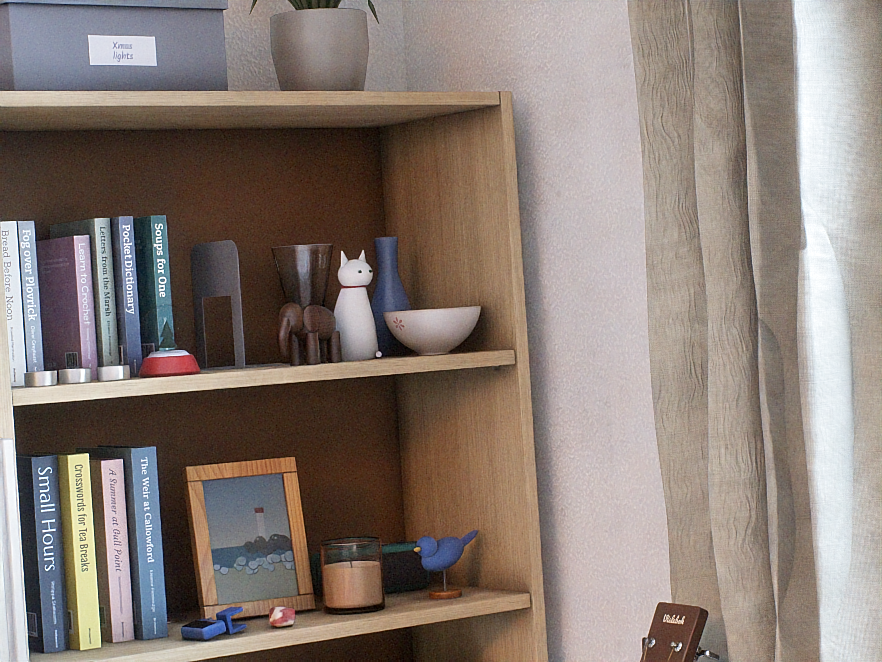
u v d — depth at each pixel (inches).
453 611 114.48
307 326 111.61
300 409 123.06
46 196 114.96
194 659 106.10
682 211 102.28
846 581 93.57
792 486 96.91
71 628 107.32
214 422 120.04
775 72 96.70
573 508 118.33
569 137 116.78
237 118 114.93
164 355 107.20
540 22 118.23
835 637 93.40
